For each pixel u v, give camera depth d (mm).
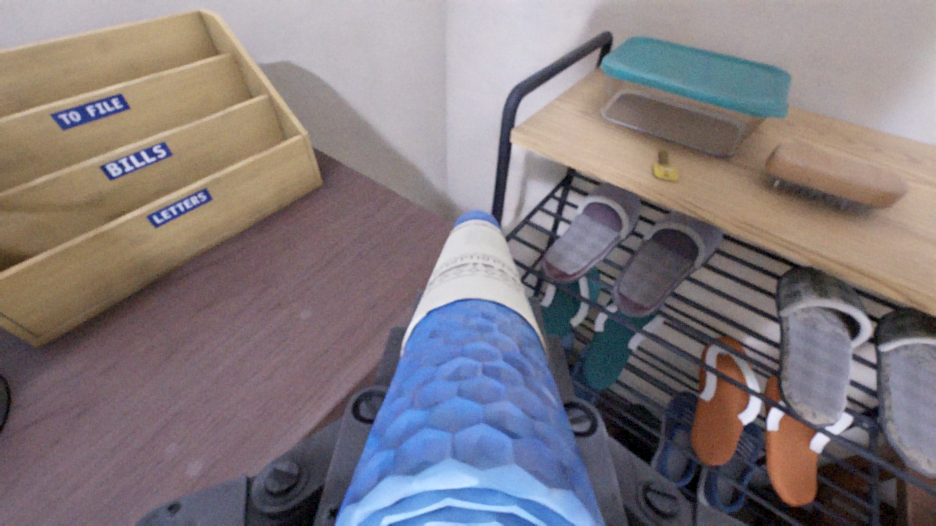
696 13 489
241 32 451
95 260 289
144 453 241
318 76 558
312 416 261
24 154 288
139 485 230
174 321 307
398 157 791
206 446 246
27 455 238
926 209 334
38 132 288
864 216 324
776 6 442
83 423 252
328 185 435
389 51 642
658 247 552
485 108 780
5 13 308
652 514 75
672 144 393
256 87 384
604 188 590
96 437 247
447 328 63
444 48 749
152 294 324
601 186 604
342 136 646
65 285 281
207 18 362
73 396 264
